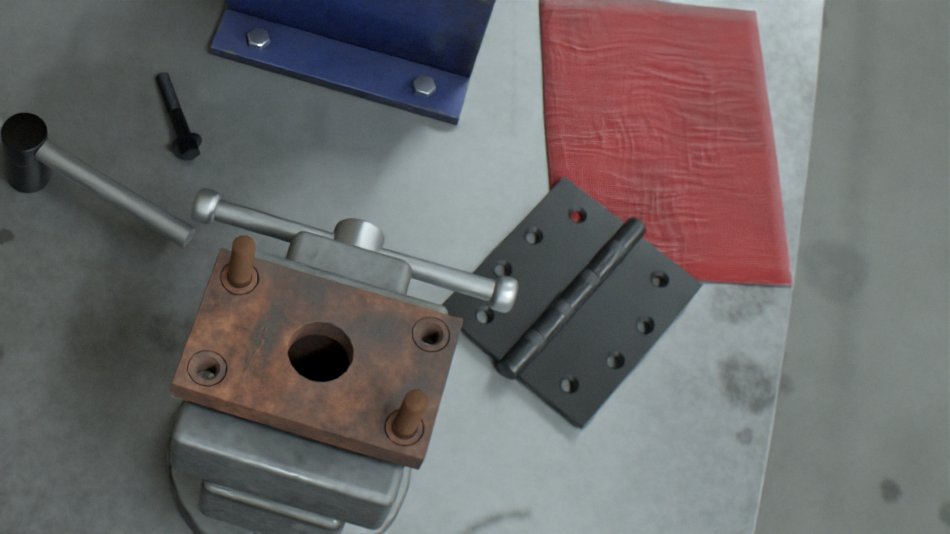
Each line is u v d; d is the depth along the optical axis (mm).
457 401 790
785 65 915
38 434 777
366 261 726
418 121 888
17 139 823
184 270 832
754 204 857
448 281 757
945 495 1652
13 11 927
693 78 907
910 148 1931
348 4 880
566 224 844
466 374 799
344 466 639
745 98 899
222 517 702
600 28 927
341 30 902
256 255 696
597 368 793
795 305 1800
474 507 757
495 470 768
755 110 894
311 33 912
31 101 891
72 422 781
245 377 640
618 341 802
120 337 809
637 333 804
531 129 886
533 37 924
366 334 652
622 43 921
